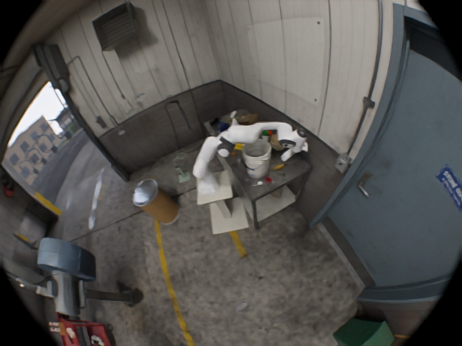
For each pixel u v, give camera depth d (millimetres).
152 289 1349
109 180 3073
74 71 1179
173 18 1448
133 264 1610
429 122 225
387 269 573
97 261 1612
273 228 1737
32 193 1587
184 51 1934
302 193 1551
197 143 3250
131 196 2553
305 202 1552
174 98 2446
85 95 1562
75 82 1306
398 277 422
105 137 2244
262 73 1258
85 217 2355
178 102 2428
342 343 367
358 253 984
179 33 1677
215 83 2563
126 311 1059
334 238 1384
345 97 609
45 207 2014
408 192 439
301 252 1442
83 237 1974
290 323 881
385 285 548
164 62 1930
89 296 666
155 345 734
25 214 1310
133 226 2077
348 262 1156
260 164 1078
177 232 1924
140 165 3041
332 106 733
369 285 773
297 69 841
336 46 471
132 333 808
